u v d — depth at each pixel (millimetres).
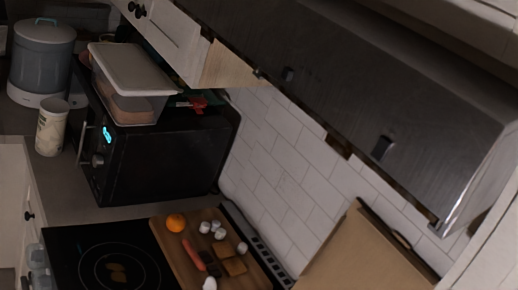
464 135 305
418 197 334
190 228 1200
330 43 494
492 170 299
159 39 1268
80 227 1173
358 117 428
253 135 1285
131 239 1154
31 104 1720
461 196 288
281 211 1113
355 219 845
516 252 301
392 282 694
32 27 1701
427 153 335
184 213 1262
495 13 393
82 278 995
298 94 526
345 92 451
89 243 1118
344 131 444
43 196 1273
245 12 651
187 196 1335
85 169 1378
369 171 855
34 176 1355
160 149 1224
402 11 555
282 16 581
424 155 338
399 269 692
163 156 1237
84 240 1126
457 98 325
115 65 1269
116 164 1198
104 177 1217
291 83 540
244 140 1324
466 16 434
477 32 417
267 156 1210
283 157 1145
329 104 473
